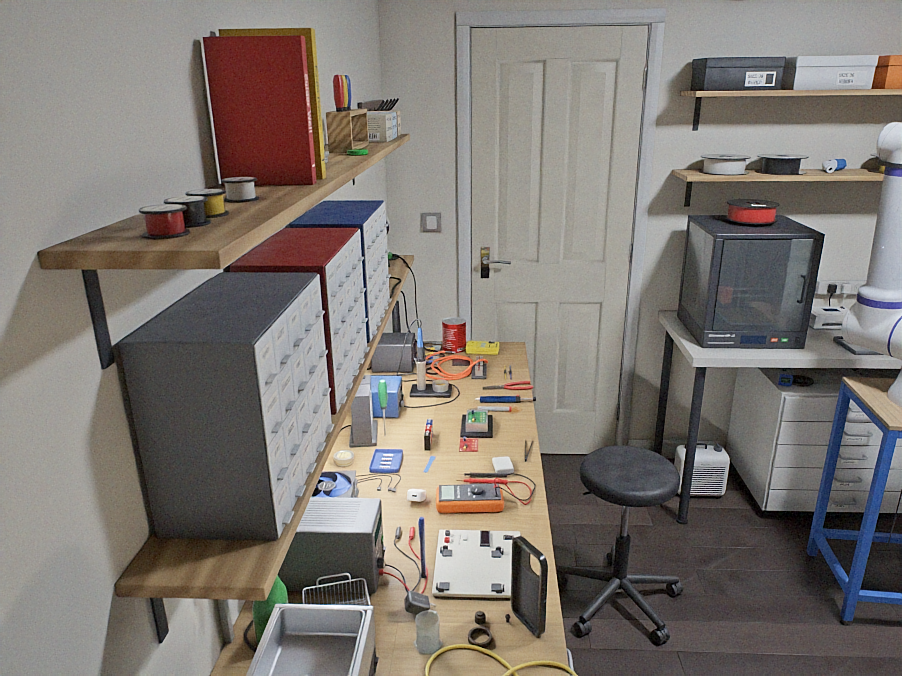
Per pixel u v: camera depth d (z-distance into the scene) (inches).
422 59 113.08
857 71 102.67
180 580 33.71
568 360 130.89
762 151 115.58
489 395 84.94
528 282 125.70
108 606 33.08
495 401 82.72
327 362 49.06
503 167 118.97
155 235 29.64
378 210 68.51
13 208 26.28
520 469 68.57
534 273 125.04
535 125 116.23
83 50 30.72
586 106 114.64
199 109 43.00
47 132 28.26
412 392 84.89
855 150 114.81
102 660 32.59
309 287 42.48
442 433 75.82
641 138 115.79
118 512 33.91
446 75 113.77
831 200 117.86
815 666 87.60
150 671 37.26
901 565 105.65
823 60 102.23
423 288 126.98
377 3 109.92
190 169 41.77
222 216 34.49
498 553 55.36
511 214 121.60
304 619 43.49
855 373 114.76
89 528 31.45
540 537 58.27
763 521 116.55
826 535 105.12
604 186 119.34
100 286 32.20
